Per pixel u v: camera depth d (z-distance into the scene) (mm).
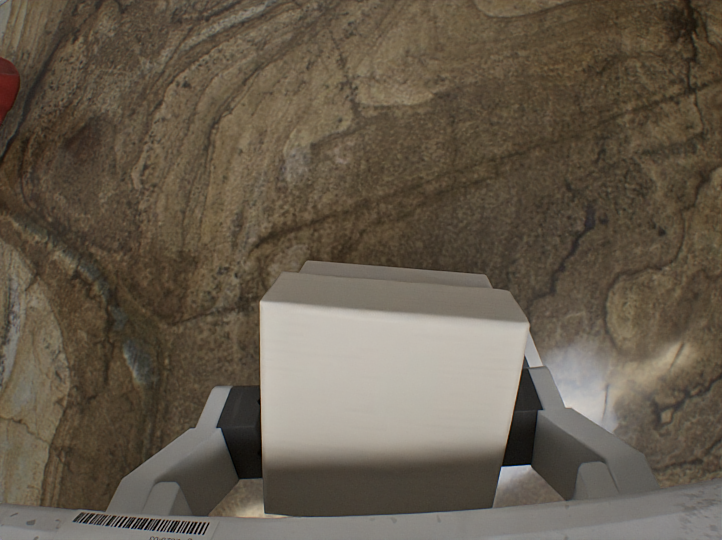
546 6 397
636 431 349
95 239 423
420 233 388
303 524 79
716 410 343
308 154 407
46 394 413
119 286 415
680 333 354
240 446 116
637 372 355
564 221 375
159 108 431
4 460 411
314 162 406
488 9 403
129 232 420
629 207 370
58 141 442
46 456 406
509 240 379
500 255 378
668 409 348
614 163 375
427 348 93
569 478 103
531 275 374
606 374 358
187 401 395
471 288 108
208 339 399
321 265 125
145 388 401
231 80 425
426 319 92
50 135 444
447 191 389
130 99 436
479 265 379
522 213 380
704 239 359
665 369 352
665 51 380
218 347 397
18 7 473
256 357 393
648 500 73
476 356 93
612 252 368
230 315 399
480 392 95
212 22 435
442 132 395
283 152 410
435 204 389
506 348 92
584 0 394
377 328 93
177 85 431
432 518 77
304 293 99
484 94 395
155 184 422
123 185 426
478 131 392
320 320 93
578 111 384
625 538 68
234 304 400
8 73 392
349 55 414
